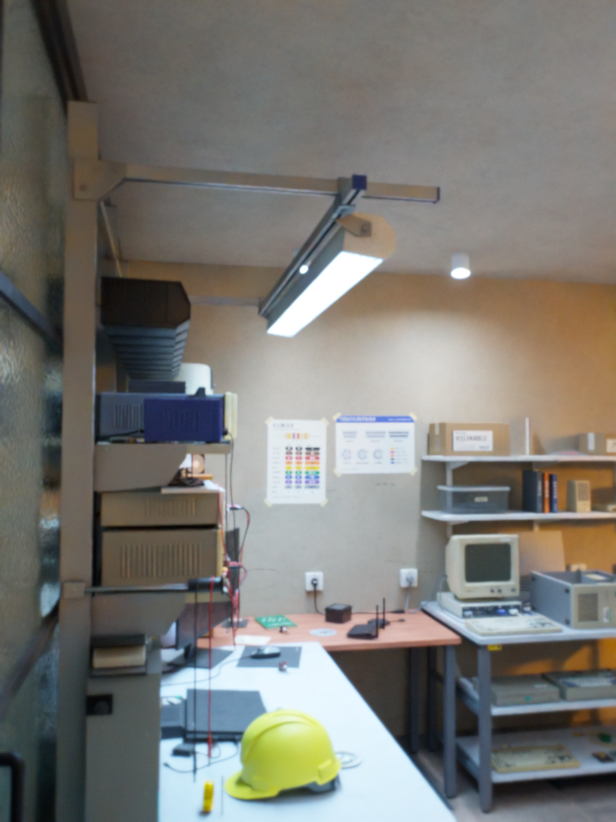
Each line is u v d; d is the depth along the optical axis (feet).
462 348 12.658
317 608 11.970
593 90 6.009
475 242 10.552
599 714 12.885
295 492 11.973
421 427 12.452
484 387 12.709
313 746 5.655
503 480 12.708
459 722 12.370
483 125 6.675
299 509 11.978
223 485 11.750
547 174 7.884
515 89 5.996
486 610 11.207
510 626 10.323
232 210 9.131
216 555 5.243
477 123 6.634
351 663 12.044
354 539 12.140
